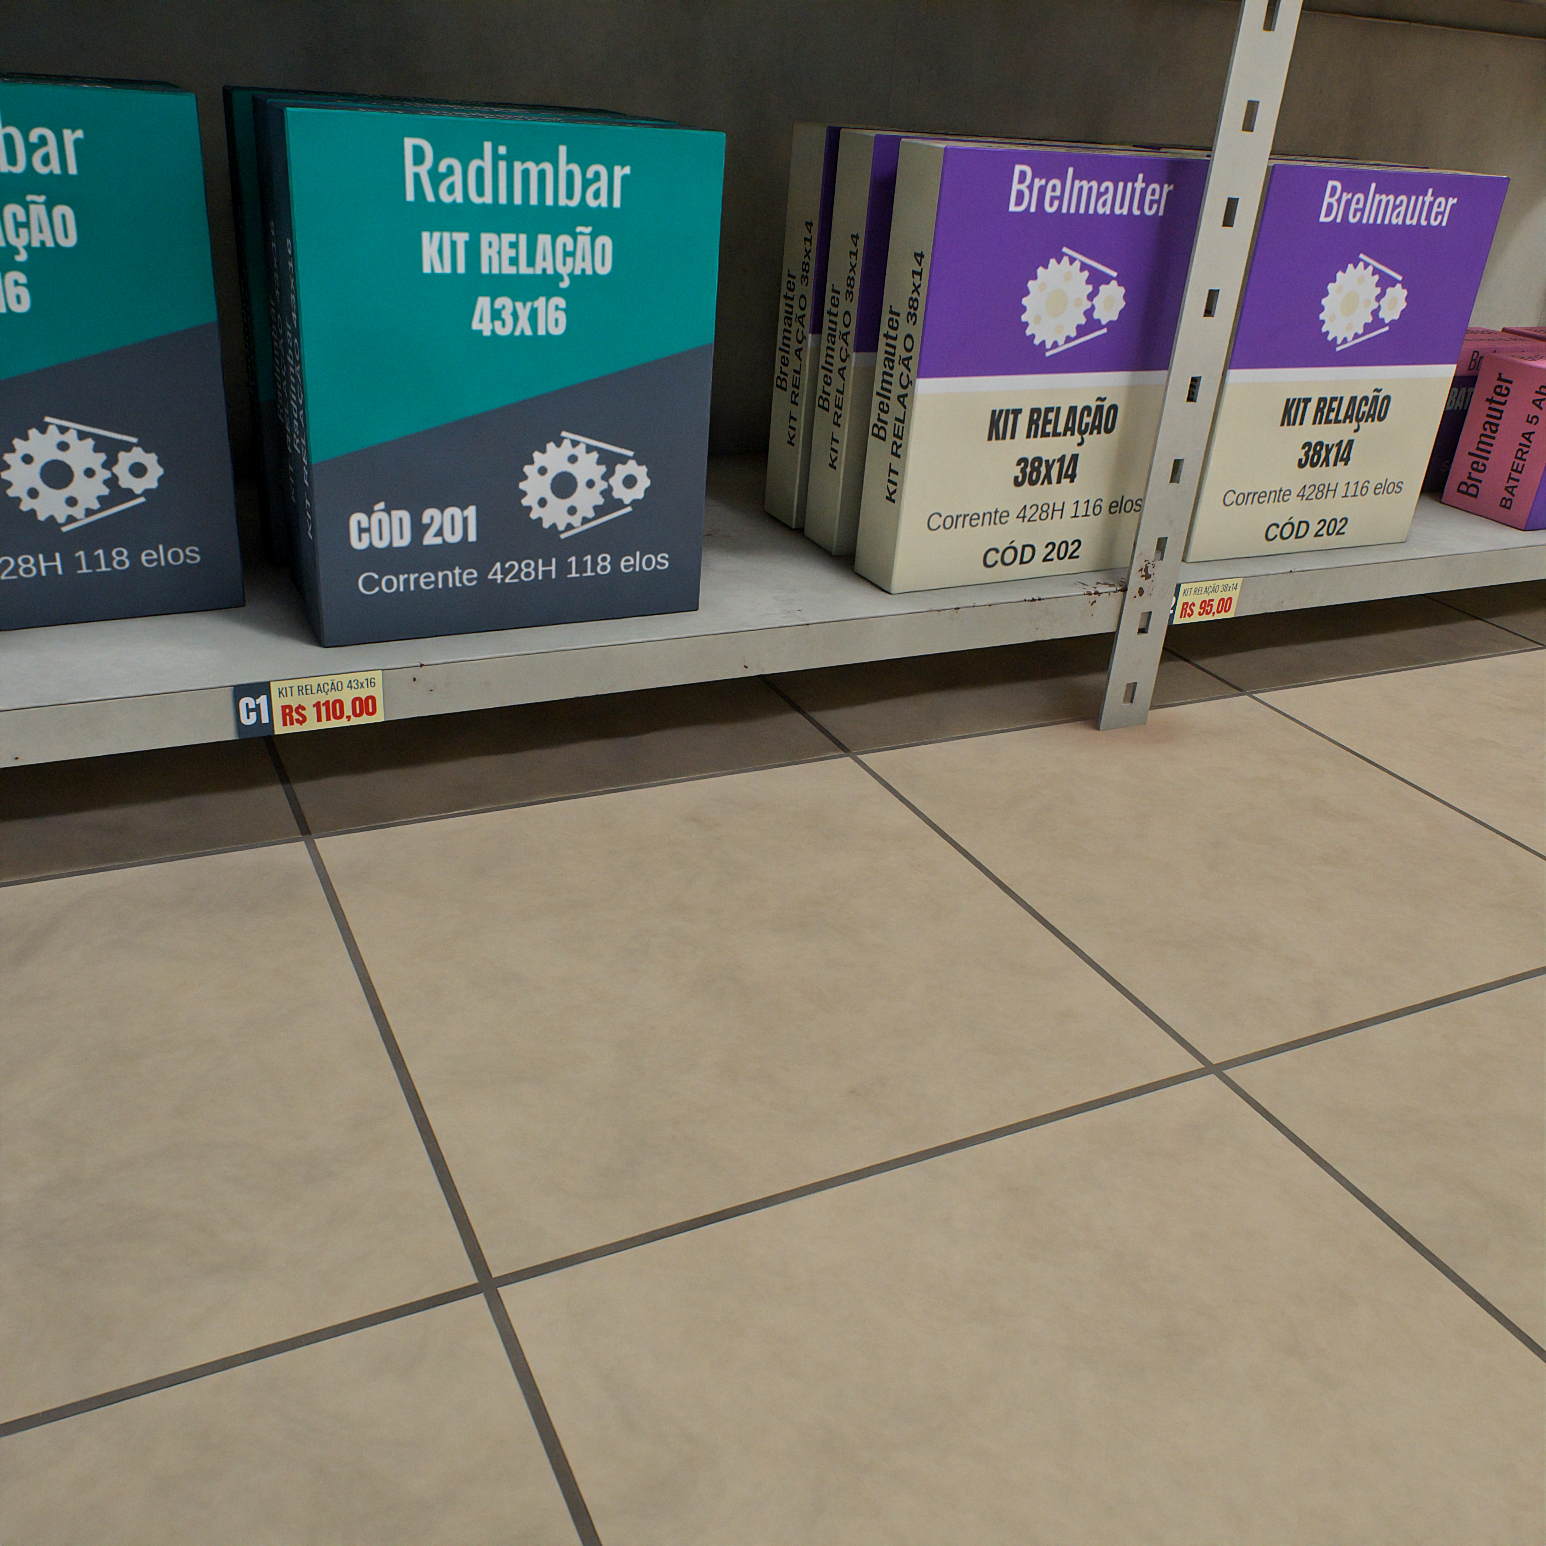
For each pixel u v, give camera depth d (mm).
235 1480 420
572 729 893
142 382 694
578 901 715
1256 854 813
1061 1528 426
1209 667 1071
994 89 1101
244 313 787
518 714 906
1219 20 1161
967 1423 456
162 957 647
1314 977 703
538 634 763
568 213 682
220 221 906
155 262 674
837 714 943
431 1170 539
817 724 927
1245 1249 534
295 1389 449
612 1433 443
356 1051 598
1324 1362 489
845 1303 497
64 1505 409
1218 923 742
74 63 836
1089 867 785
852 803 832
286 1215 514
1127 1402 468
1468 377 1155
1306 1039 657
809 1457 441
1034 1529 425
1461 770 938
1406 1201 564
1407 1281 526
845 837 795
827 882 750
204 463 724
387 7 895
